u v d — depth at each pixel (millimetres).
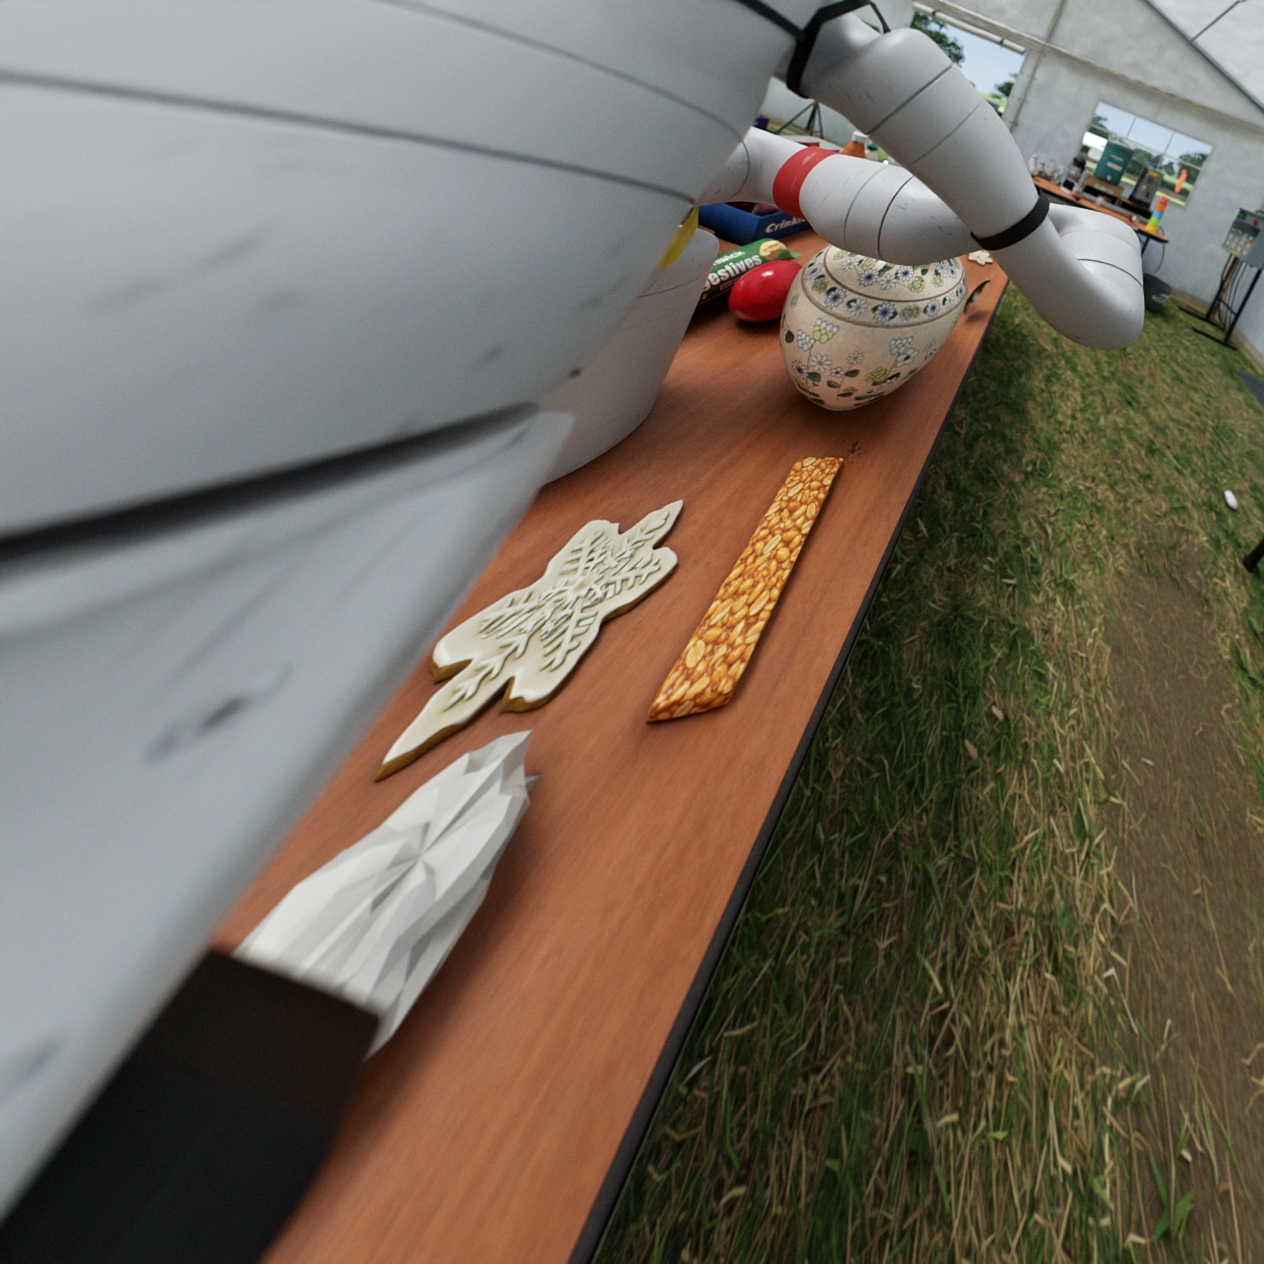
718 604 257
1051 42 3283
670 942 196
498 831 184
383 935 168
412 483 72
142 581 58
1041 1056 549
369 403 66
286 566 66
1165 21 3176
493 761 196
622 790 215
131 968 63
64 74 61
